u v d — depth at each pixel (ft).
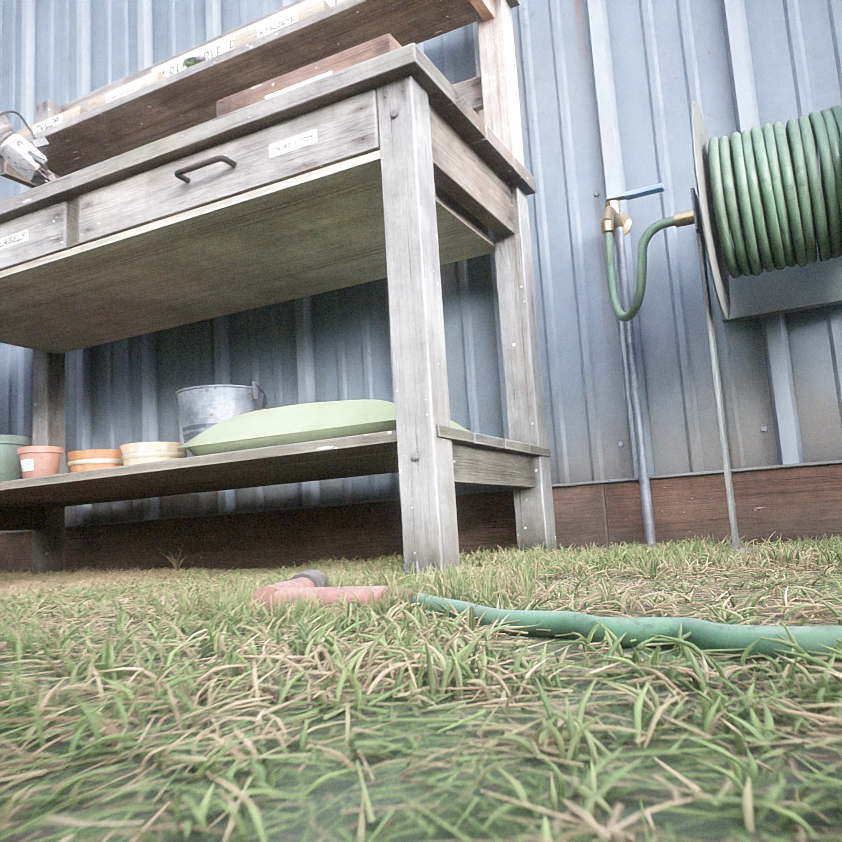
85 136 7.920
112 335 7.802
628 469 5.844
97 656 1.595
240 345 7.707
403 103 4.413
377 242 5.758
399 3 6.224
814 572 2.980
